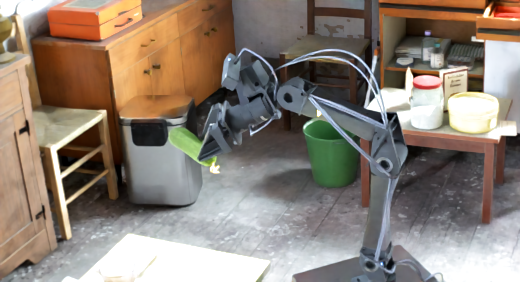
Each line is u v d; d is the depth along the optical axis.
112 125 3.786
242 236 3.446
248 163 4.112
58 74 3.809
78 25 3.713
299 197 3.751
